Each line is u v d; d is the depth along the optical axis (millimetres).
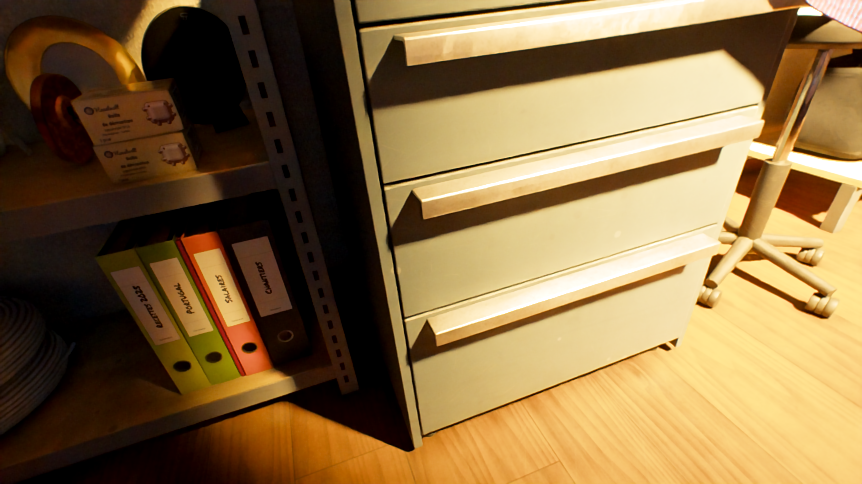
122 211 547
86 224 540
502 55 427
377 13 370
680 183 615
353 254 951
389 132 426
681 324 816
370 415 809
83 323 977
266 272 706
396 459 728
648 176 585
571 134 505
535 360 706
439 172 481
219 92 744
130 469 755
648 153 517
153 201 554
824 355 840
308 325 892
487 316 565
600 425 750
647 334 790
